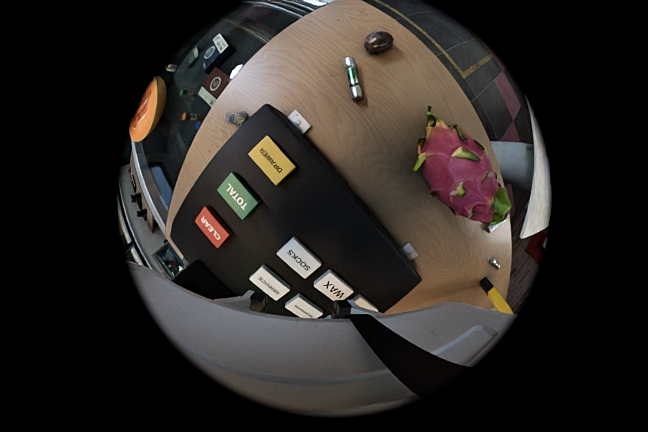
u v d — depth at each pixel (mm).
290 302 152
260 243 146
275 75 151
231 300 65
